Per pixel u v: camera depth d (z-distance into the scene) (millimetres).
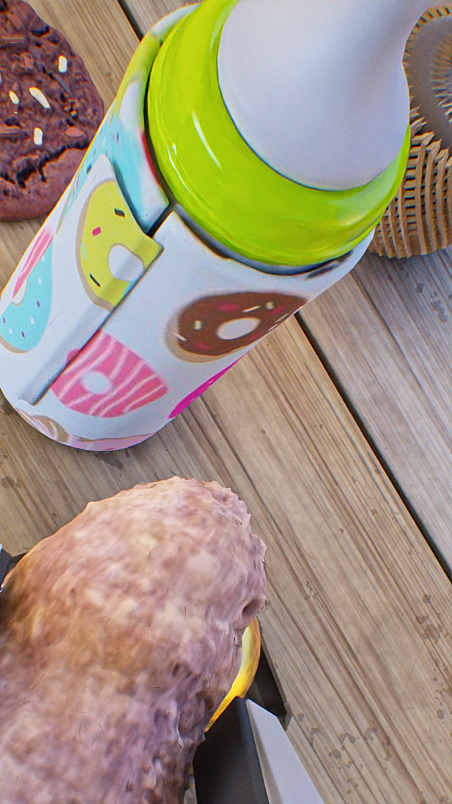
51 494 377
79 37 424
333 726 406
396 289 467
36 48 403
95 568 137
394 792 411
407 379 459
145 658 133
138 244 260
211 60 239
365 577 428
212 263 256
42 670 133
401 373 458
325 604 417
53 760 127
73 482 382
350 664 416
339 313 451
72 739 129
